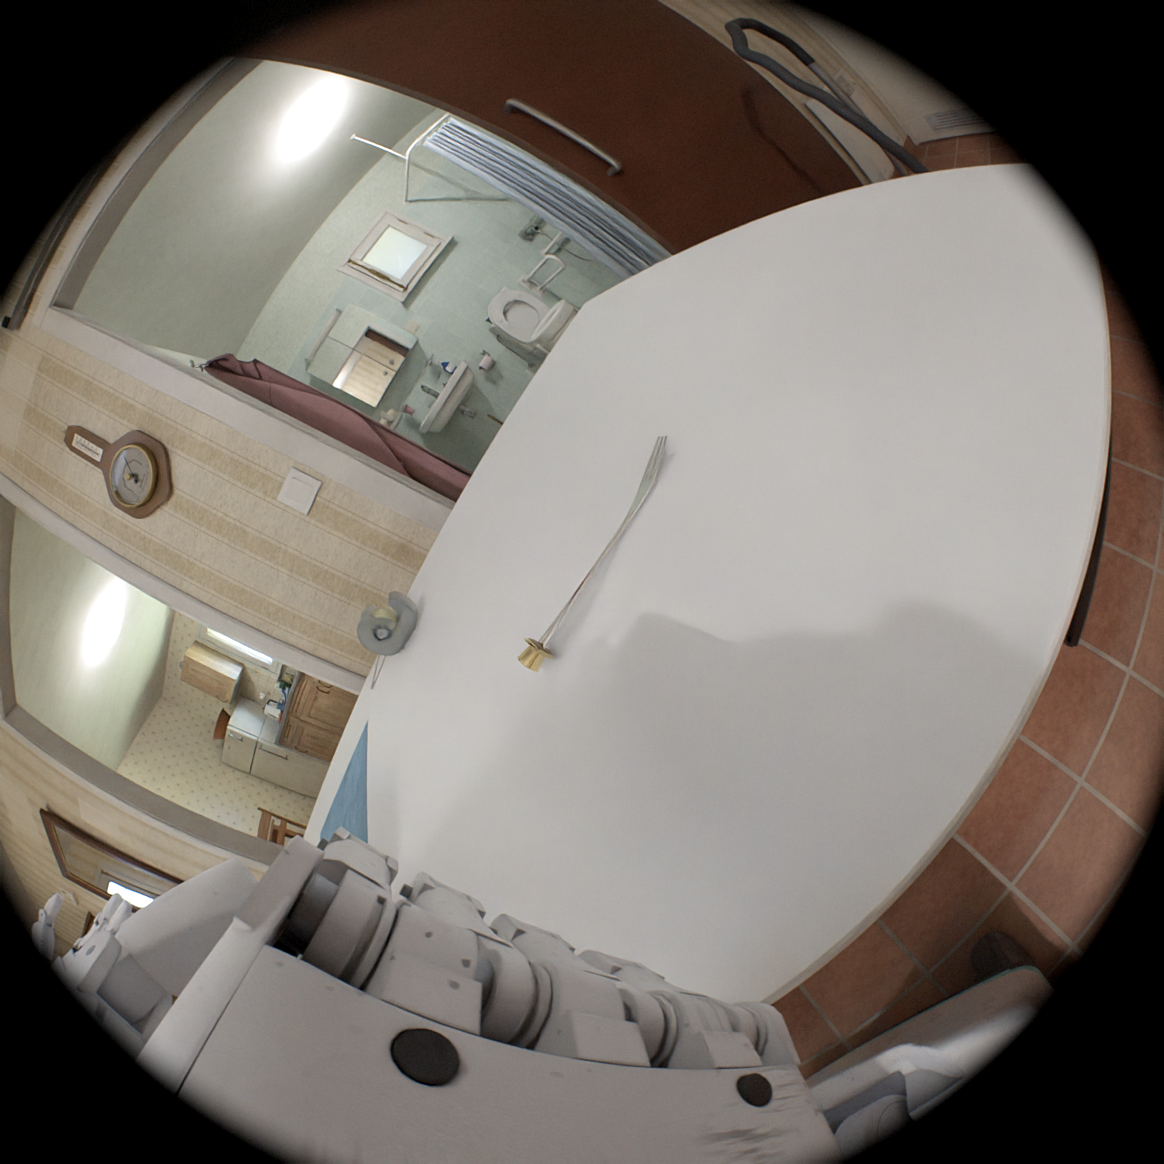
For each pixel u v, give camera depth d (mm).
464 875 254
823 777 115
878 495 136
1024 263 75
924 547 114
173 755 3241
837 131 747
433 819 326
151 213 698
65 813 759
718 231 838
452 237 2597
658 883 145
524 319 2929
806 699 133
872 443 144
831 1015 434
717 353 269
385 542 939
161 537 735
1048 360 73
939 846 79
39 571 1054
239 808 3373
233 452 747
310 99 913
